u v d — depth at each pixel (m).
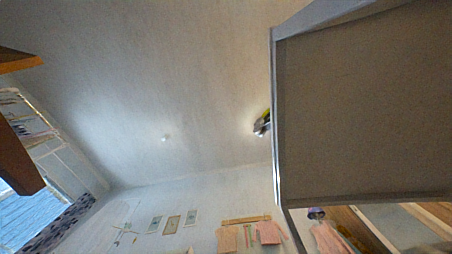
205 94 2.382
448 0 0.533
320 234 1.564
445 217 1.067
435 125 0.726
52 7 1.936
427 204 1.137
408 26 0.556
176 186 2.979
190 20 1.954
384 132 0.741
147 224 2.373
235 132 2.708
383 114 0.699
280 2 1.888
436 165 0.828
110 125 2.625
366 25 0.548
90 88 2.342
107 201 3.020
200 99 2.419
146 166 3.052
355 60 0.596
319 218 1.688
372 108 0.685
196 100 2.426
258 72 2.238
